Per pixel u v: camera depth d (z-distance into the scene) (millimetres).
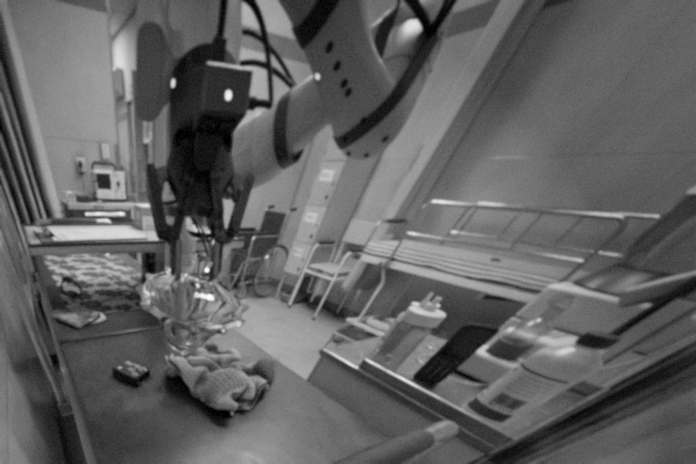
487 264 1585
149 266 1000
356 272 2490
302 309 3213
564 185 1610
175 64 227
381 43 288
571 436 766
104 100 2051
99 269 1157
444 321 2290
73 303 843
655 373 1527
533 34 1560
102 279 1048
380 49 289
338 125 332
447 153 1907
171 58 221
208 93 189
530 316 793
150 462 387
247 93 191
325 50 274
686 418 304
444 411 456
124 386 524
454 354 491
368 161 2346
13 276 403
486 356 525
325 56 278
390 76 283
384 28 285
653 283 515
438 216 2136
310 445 425
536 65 1579
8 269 393
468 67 1640
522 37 1537
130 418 455
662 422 346
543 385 368
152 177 261
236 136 437
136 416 460
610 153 1461
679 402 417
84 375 547
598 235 1560
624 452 301
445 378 525
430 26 267
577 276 1436
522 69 1623
